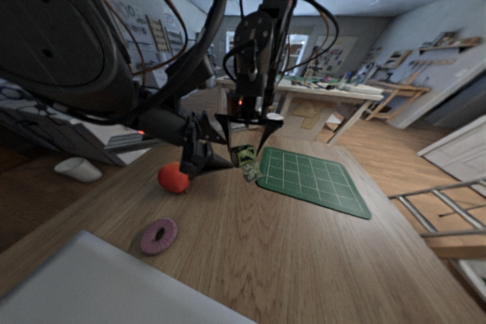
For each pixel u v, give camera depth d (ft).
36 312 0.446
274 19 0.624
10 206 3.400
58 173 4.393
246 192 0.913
